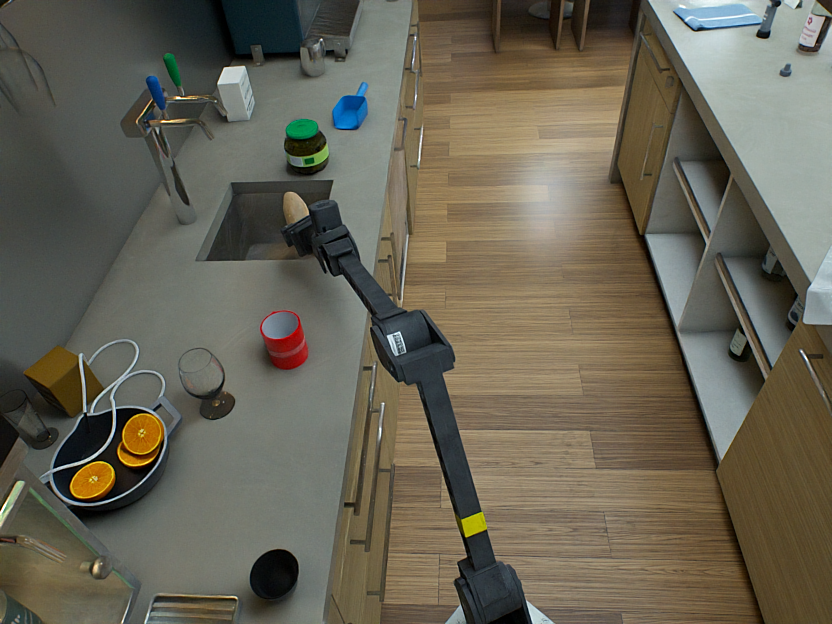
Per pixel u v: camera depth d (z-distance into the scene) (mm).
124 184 1597
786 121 1799
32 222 1256
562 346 2450
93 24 1470
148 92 1451
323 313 1372
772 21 2153
